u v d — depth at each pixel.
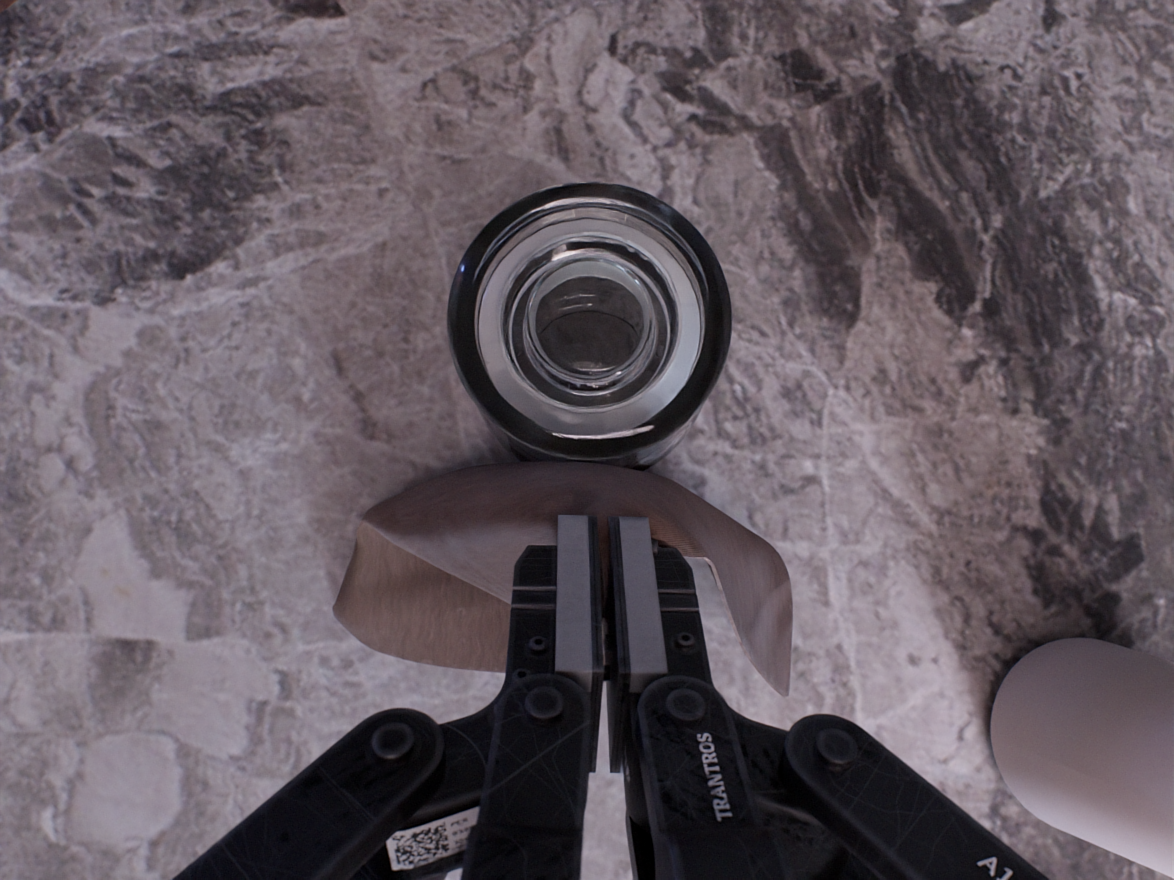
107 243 0.281
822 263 0.281
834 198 0.284
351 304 0.279
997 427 0.274
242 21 0.292
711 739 0.106
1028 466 0.272
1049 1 0.294
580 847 0.088
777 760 0.110
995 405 0.275
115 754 0.259
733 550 0.205
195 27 0.292
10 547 0.267
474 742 0.110
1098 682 0.223
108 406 0.274
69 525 0.268
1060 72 0.291
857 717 0.262
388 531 0.232
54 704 0.261
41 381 0.275
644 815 0.114
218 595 0.266
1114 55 0.292
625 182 0.285
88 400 0.274
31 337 0.277
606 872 0.255
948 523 0.270
